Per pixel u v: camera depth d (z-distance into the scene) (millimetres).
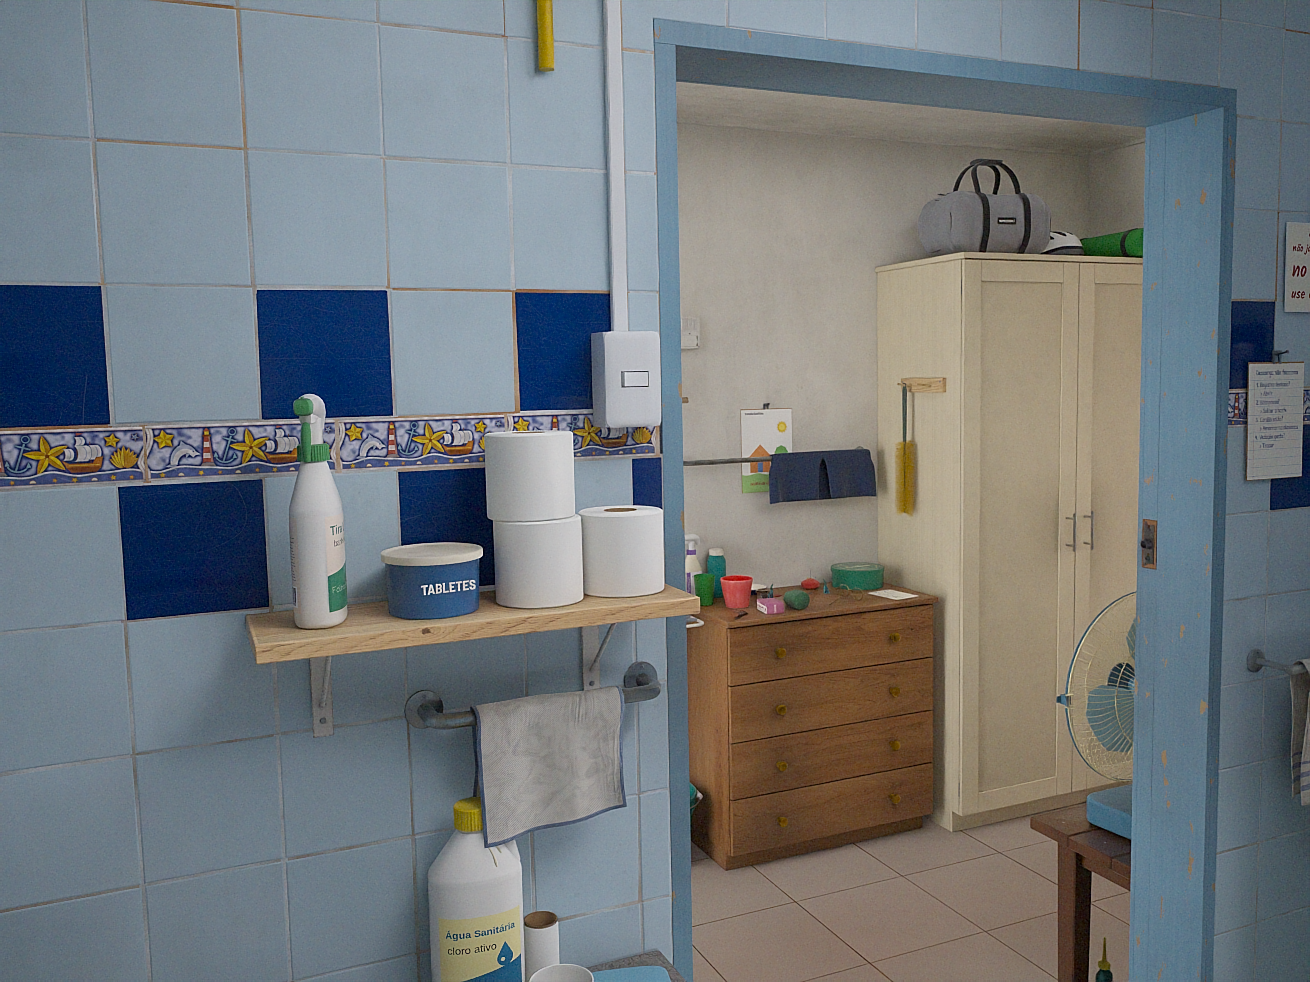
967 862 3651
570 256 1388
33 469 1167
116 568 1206
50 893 1205
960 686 3798
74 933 1218
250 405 1249
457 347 1339
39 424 1166
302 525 1162
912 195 4148
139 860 1239
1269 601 1959
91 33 1157
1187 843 1973
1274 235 1893
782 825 3592
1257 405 1899
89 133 1164
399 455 1321
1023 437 3821
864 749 3739
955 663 3816
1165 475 1971
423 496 1336
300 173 1251
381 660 1331
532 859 1431
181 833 1255
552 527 1254
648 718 1482
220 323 1230
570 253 1388
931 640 3818
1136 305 3984
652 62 1412
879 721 3755
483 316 1349
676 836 1513
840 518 4130
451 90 1312
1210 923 1962
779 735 3610
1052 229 4431
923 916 3293
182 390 1219
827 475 4032
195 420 1227
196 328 1220
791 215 3946
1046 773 3984
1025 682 3911
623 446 1437
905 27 1561
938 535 3862
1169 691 1990
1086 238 4238
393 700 1341
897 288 3998
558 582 1262
